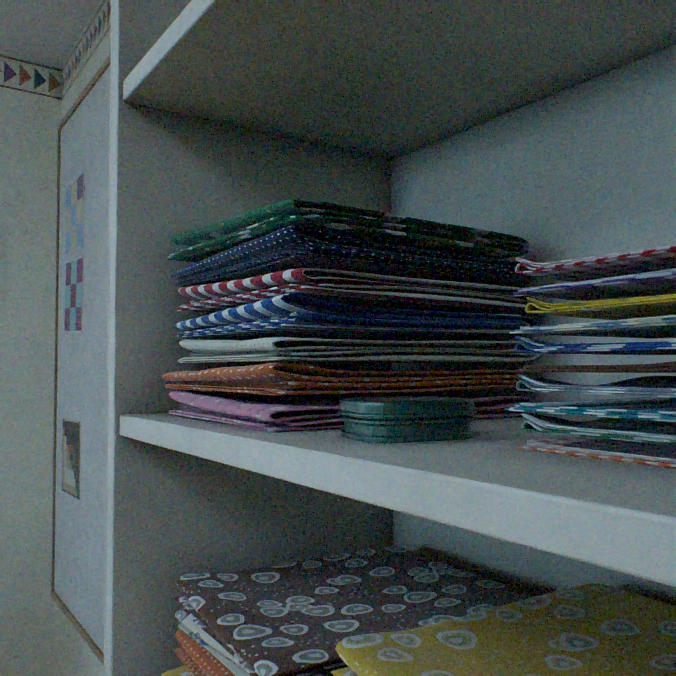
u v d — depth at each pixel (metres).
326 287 0.480
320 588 0.614
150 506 0.639
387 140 0.749
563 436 0.413
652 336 0.383
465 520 0.255
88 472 1.963
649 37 0.517
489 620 0.460
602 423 0.361
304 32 0.508
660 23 0.496
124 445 0.627
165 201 0.659
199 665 0.553
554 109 0.624
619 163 0.567
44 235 2.436
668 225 0.531
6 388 2.347
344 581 0.633
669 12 0.481
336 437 0.411
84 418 2.015
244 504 0.696
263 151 0.724
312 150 0.760
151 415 0.610
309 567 0.667
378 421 0.378
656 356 0.537
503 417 0.571
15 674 2.331
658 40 0.522
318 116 0.677
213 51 0.538
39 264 2.423
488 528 0.245
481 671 0.387
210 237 0.562
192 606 0.584
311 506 0.742
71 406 2.154
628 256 0.294
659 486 0.239
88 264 2.014
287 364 0.463
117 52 0.638
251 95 0.625
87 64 2.179
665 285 0.310
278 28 0.502
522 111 0.655
